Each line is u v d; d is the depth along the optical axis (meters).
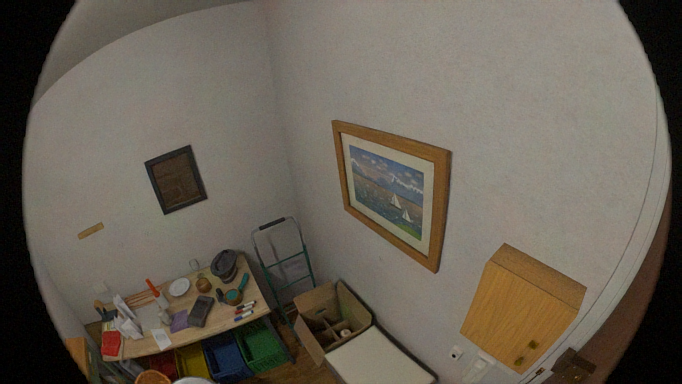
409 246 0.820
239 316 1.181
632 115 0.173
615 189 0.244
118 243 1.141
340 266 1.514
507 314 0.439
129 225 1.177
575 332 0.321
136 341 0.892
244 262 1.615
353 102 0.852
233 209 1.594
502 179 0.479
